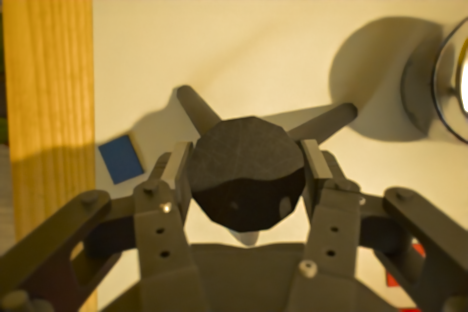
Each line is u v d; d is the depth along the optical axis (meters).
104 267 0.109
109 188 0.246
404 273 0.105
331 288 0.066
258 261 0.084
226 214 0.137
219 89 0.228
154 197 0.109
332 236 0.083
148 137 0.238
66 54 0.239
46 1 0.236
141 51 0.230
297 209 0.233
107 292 0.257
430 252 0.091
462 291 0.082
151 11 0.226
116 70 0.234
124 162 0.239
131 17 0.228
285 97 0.224
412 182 0.222
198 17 0.223
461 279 0.082
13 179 0.256
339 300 0.063
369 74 0.216
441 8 0.207
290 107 0.224
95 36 0.232
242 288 0.077
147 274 0.073
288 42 0.219
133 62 0.232
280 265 0.083
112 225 0.108
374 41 0.213
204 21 0.223
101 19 0.230
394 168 0.222
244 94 0.227
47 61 0.241
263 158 0.133
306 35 0.217
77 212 0.102
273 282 0.078
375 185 0.225
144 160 0.240
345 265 0.075
